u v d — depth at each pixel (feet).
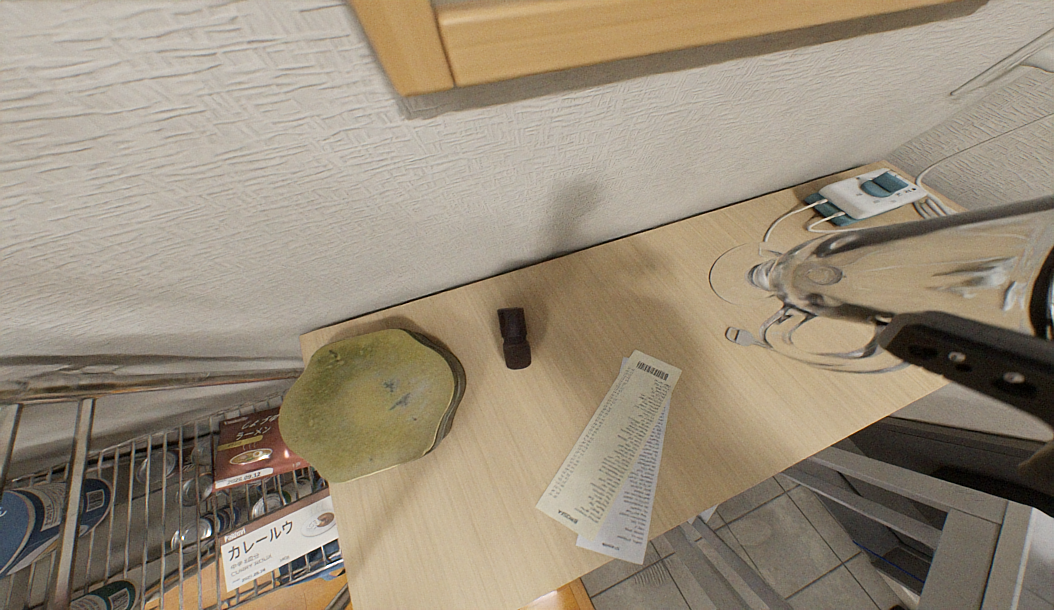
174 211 0.371
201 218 0.395
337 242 0.550
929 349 0.246
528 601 0.612
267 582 1.106
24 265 0.370
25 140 0.255
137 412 1.157
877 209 1.000
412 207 0.528
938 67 0.714
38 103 0.236
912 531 1.509
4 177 0.275
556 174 0.586
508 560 0.642
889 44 0.556
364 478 0.709
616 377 0.836
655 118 0.525
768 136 0.753
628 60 0.390
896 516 1.601
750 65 0.480
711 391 0.822
